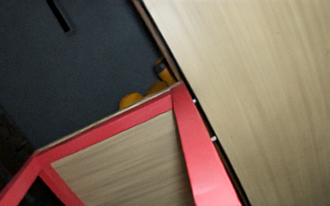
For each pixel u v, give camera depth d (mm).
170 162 462
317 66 355
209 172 168
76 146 411
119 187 482
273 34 335
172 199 499
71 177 470
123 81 2421
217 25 329
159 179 477
